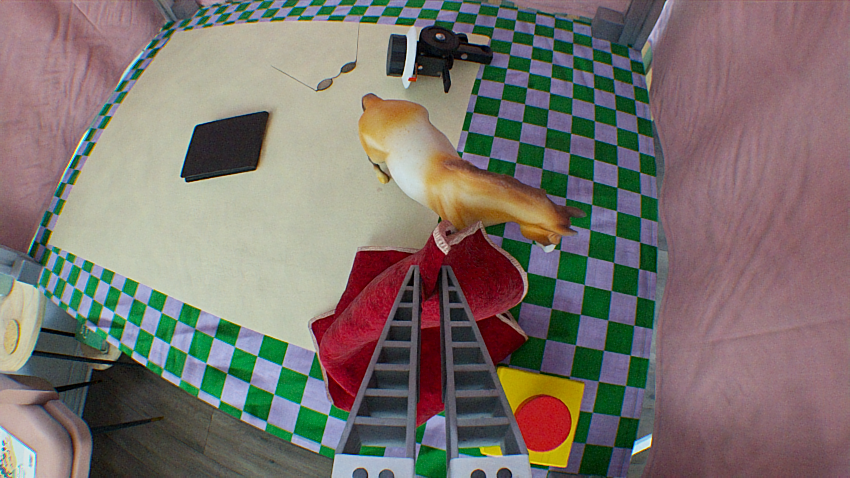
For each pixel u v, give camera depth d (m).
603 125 0.370
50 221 0.392
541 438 0.201
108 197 0.390
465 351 0.124
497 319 0.295
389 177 0.361
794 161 0.151
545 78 0.399
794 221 0.148
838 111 0.113
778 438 0.124
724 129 0.225
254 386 0.298
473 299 0.180
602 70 0.402
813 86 0.126
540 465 0.260
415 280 0.155
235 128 0.386
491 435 0.101
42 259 0.368
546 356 0.293
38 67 0.324
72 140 0.430
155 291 0.336
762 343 0.155
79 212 0.388
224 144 0.378
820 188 0.129
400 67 0.358
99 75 0.439
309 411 0.288
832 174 0.121
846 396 0.090
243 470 0.899
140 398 0.983
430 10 0.459
